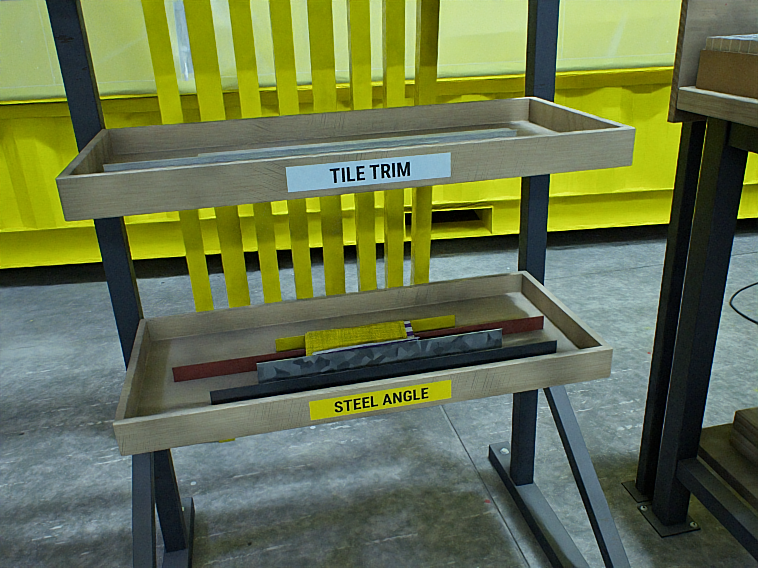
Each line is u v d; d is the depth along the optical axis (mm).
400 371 995
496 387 970
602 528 1121
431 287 1235
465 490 1531
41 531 1466
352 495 1531
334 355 1009
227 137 1057
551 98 1163
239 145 1058
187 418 880
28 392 2002
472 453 1653
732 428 1316
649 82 2615
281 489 1560
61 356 2201
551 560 1318
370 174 811
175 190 768
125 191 757
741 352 2049
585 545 1366
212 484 1586
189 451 1706
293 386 965
